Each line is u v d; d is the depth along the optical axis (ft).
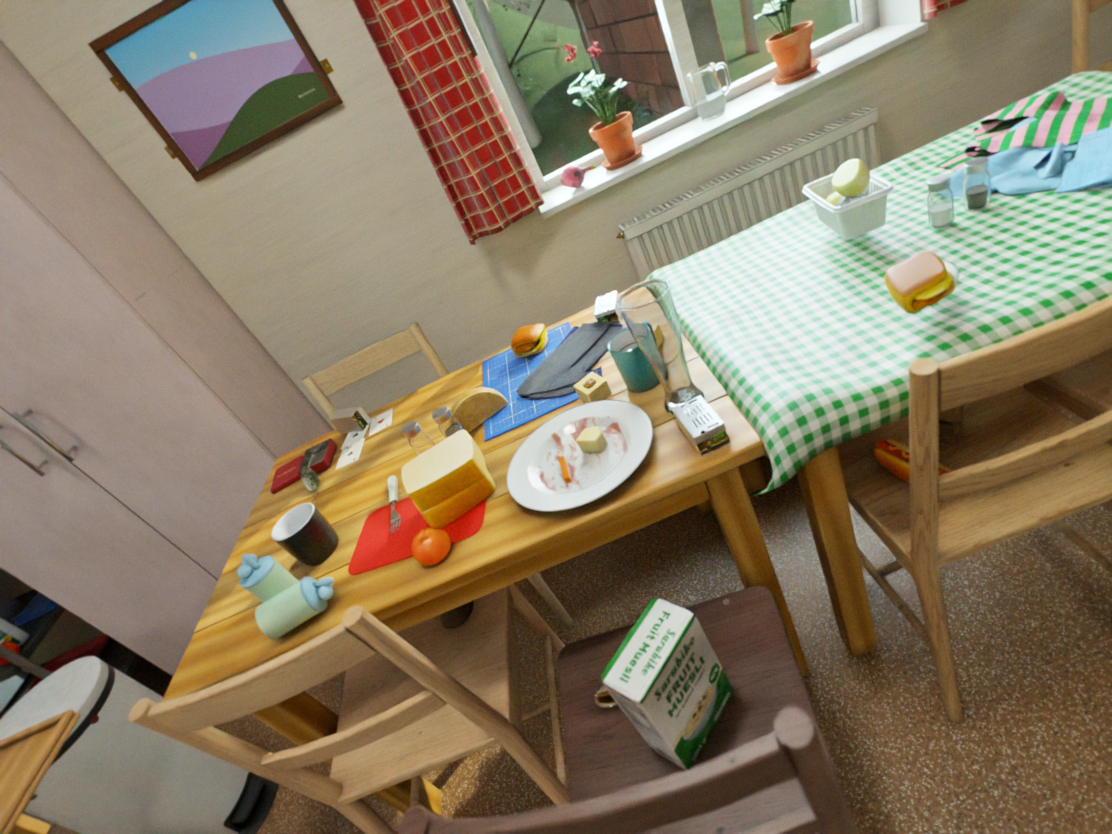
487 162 5.102
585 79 5.622
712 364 3.466
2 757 3.278
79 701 4.343
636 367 3.430
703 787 1.464
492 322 6.319
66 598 5.898
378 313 6.068
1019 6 5.428
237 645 3.277
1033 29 5.555
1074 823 3.151
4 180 3.936
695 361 3.571
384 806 4.852
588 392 3.584
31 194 4.086
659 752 2.809
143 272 4.813
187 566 5.918
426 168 5.395
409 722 2.940
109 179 4.912
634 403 3.495
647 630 2.570
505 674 3.560
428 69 4.651
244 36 4.633
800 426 2.769
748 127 5.636
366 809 3.521
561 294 6.268
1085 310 2.112
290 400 6.107
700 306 4.032
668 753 2.679
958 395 2.265
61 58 4.568
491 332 6.379
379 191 5.438
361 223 5.566
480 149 5.035
